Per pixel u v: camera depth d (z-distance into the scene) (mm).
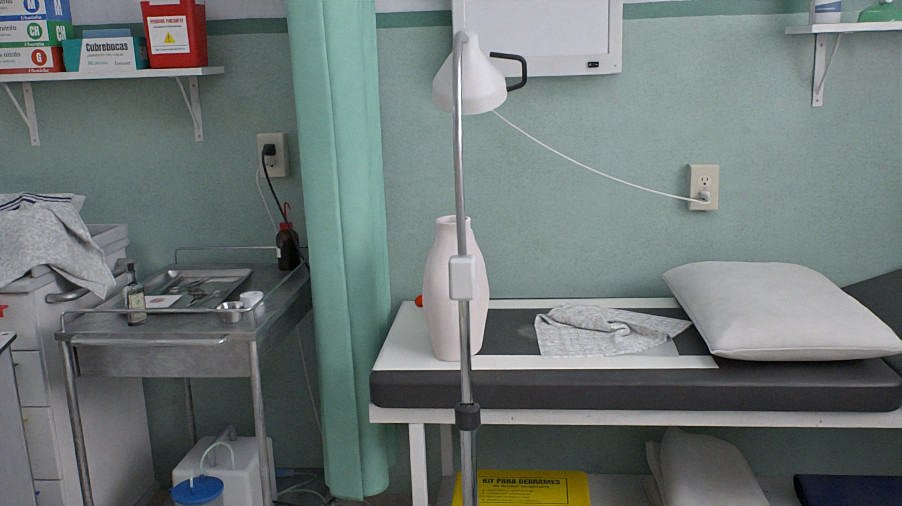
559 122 2215
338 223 1920
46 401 1986
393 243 2337
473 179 2273
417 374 1750
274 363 2460
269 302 1970
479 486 2089
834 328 1665
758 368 1715
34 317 1940
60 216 2028
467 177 2274
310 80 1858
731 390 1672
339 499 2491
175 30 2122
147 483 2481
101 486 2223
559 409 1725
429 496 2515
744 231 2236
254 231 2368
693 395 1682
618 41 2064
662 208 2243
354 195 1936
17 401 1692
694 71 2151
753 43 2121
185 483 2032
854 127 2146
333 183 1900
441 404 1739
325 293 1969
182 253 2406
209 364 1824
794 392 1660
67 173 2381
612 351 1813
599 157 2227
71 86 2318
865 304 2019
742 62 2135
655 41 2143
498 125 2232
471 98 1449
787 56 2121
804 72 2126
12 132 2367
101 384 2228
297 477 2438
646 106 2184
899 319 1879
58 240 2005
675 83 2163
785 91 2141
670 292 2295
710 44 2132
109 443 2266
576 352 1820
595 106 2196
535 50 2092
